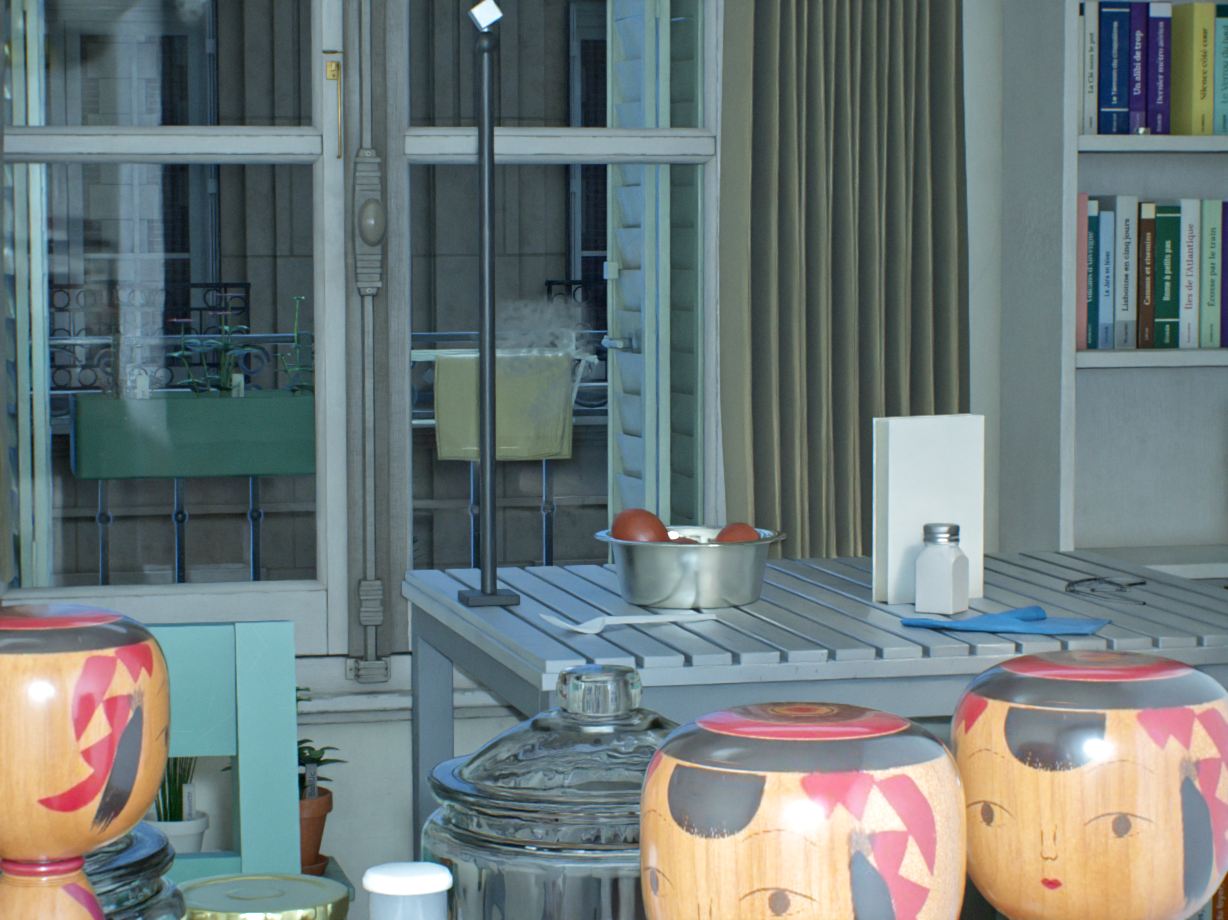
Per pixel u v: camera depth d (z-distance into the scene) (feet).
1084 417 14.055
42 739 3.501
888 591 11.364
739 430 13.263
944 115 13.339
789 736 2.801
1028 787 3.120
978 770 3.167
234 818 5.997
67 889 3.625
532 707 10.295
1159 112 13.579
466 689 13.542
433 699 12.378
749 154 13.099
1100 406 14.068
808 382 13.385
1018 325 13.741
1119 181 14.002
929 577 11.116
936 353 13.504
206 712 5.941
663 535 11.424
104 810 3.554
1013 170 13.762
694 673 10.123
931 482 11.425
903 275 13.292
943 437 11.437
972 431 11.500
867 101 13.242
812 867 2.751
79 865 3.645
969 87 13.902
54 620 3.567
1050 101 13.305
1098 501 14.103
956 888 2.842
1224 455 14.222
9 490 12.708
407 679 13.560
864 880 2.759
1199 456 14.195
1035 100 13.479
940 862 2.809
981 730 3.166
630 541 11.230
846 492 13.349
